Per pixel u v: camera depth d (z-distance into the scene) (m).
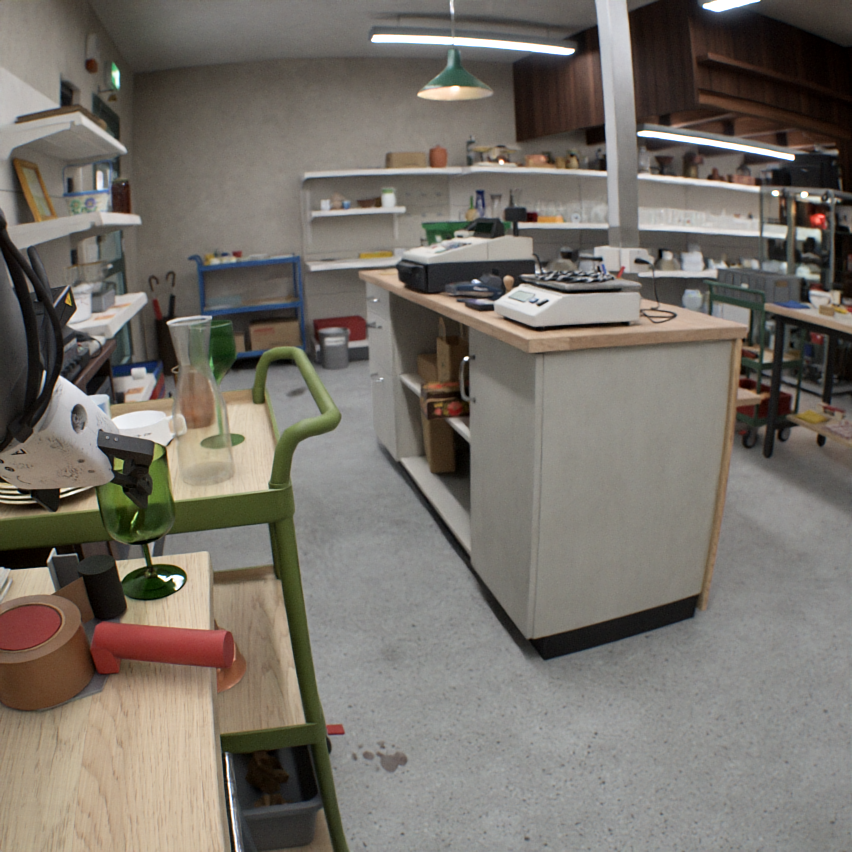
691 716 1.513
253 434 1.038
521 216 2.316
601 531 1.730
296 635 0.827
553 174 5.859
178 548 2.518
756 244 6.944
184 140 5.160
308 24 4.181
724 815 1.170
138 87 4.891
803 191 3.984
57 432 0.399
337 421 0.787
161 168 5.178
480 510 2.038
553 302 1.558
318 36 4.542
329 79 5.334
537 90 5.335
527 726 1.554
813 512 2.551
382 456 3.450
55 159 2.382
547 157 5.849
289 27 4.207
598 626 1.831
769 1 3.072
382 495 2.983
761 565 2.195
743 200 6.736
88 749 0.405
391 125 5.607
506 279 1.989
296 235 5.682
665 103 3.709
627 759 1.400
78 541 0.713
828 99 3.675
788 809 1.136
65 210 2.598
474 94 2.770
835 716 1.390
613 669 1.746
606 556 1.760
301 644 0.833
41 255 2.230
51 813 0.337
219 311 5.166
